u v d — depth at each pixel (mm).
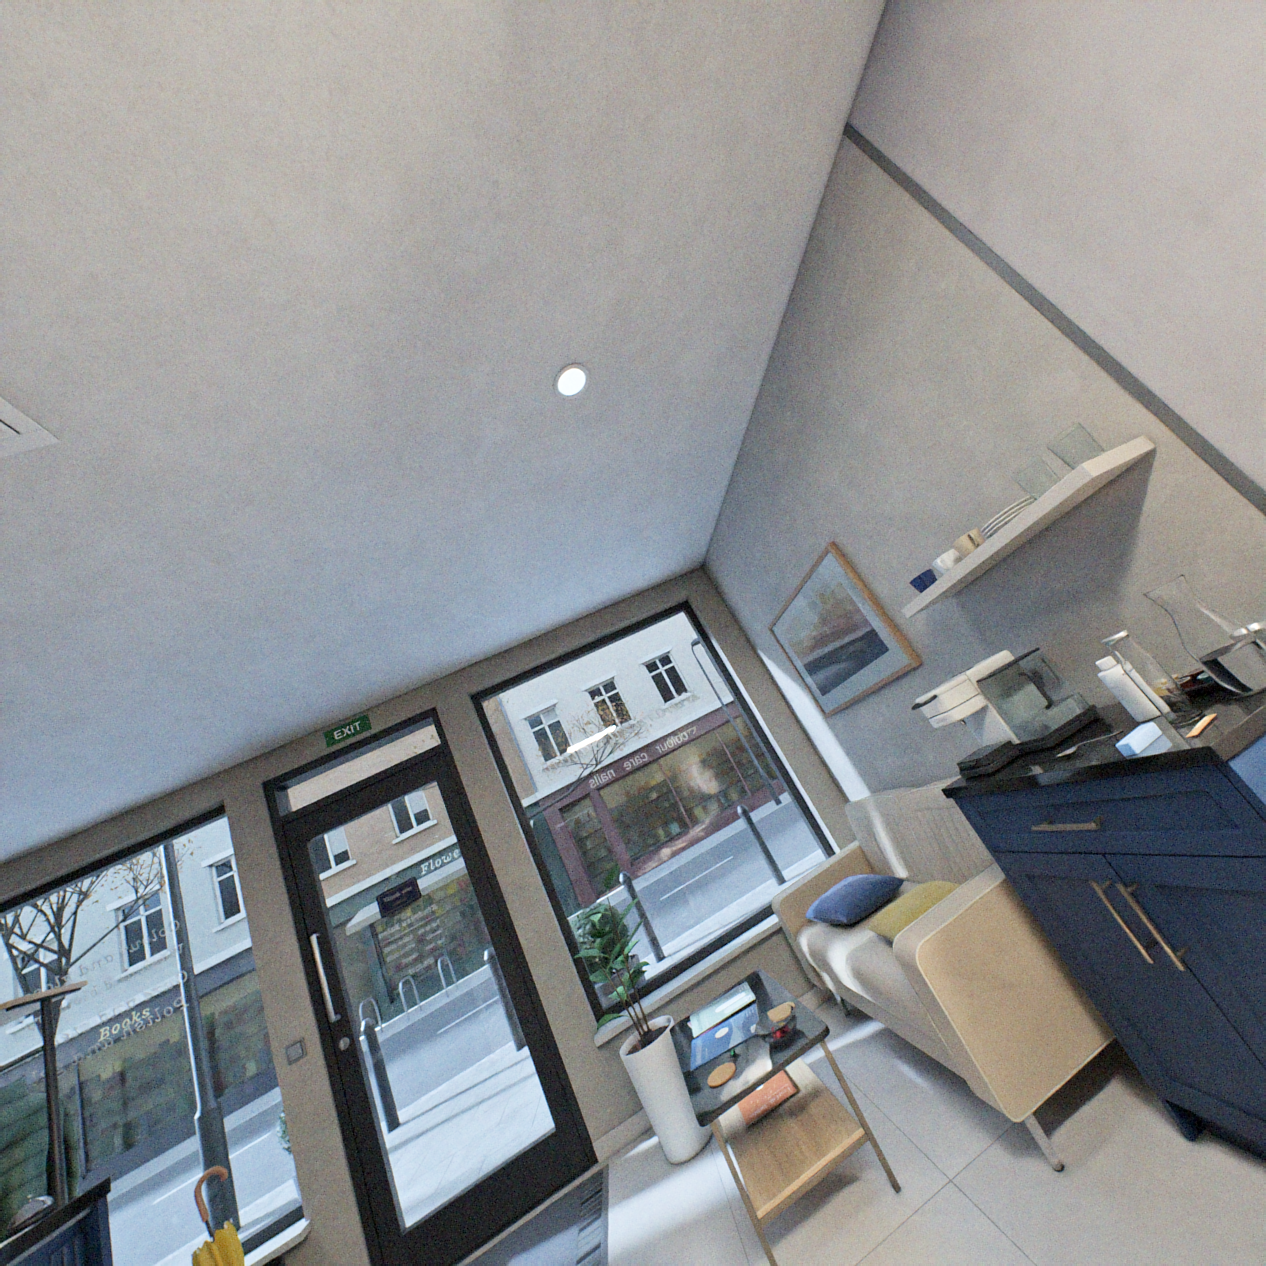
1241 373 916
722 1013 1994
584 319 1519
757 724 3264
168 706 2141
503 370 1536
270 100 879
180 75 813
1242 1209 1012
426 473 1732
